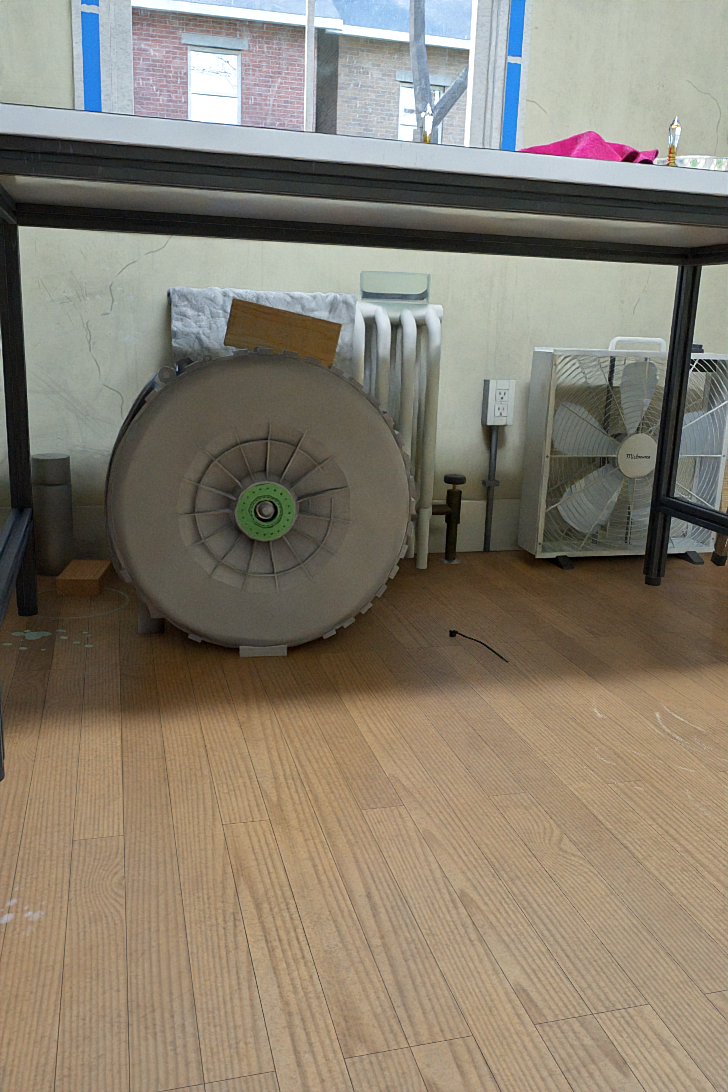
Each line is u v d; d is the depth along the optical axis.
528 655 1.687
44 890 0.952
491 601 2.009
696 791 1.209
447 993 0.827
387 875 1.000
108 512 1.536
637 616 1.942
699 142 2.344
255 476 1.556
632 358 2.444
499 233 1.841
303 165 1.078
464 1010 0.807
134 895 0.949
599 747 1.326
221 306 1.961
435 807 1.144
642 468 2.334
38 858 1.007
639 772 1.255
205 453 1.523
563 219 1.565
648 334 2.439
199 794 1.154
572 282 2.348
